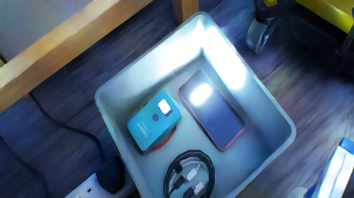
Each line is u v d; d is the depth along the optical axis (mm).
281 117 493
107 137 617
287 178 552
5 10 546
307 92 613
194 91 624
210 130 588
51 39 509
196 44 635
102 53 700
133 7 557
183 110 620
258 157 568
